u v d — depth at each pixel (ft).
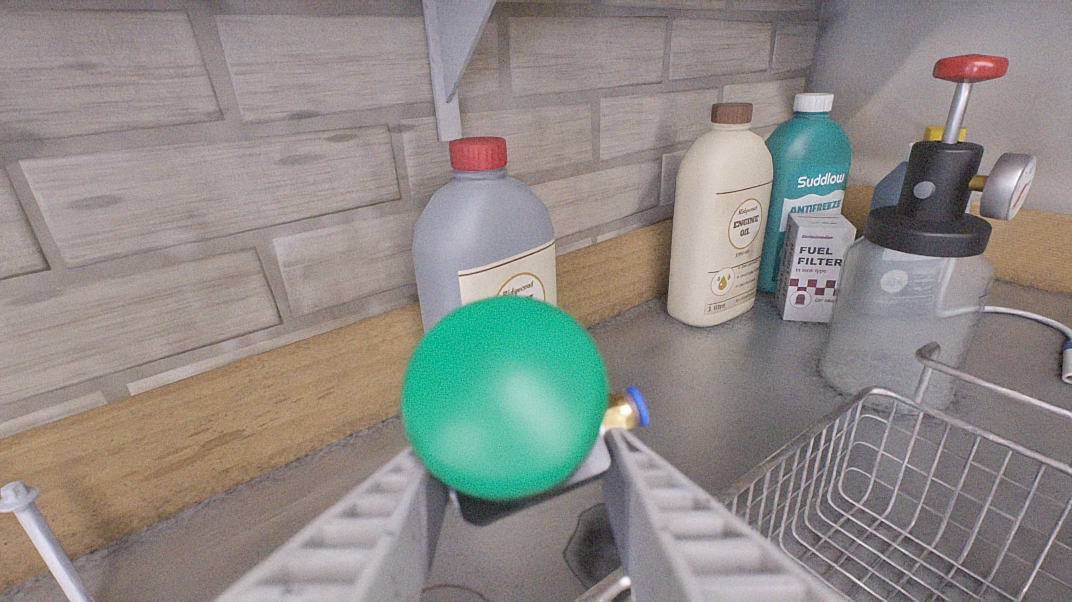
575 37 1.628
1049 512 1.107
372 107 1.306
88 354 1.088
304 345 1.283
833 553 1.036
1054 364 1.603
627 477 0.355
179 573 1.049
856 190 2.508
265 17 1.107
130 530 1.139
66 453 1.022
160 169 1.069
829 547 1.049
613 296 1.966
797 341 1.784
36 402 1.064
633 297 2.047
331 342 1.303
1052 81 1.967
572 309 1.840
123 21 0.970
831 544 1.055
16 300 0.994
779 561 0.252
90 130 0.987
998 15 2.028
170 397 1.109
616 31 1.726
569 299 1.815
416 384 0.317
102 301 1.077
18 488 0.821
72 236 1.013
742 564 0.265
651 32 1.829
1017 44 2.011
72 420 1.039
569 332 0.330
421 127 1.401
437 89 1.367
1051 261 2.037
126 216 1.057
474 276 1.133
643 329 1.900
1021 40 1.999
